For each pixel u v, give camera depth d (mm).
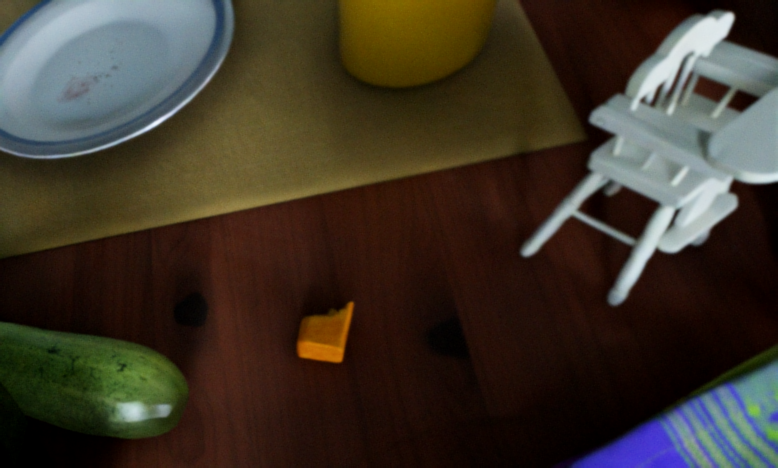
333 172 330
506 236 286
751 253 249
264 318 308
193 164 365
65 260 368
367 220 313
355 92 349
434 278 288
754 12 295
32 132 404
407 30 309
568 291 266
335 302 299
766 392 209
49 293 361
